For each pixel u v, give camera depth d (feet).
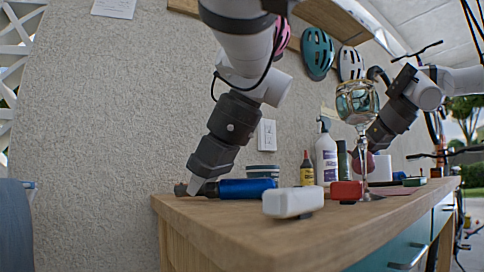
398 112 1.395
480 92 1.014
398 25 6.652
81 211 1.550
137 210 1.787
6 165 1.418
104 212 1.645
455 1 4.544
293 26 3.214
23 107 1.388
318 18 3.313
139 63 1.963
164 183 1.942
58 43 1.578
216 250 0.588
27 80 1.417
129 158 1.820
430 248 2.597
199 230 0.715
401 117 1.389
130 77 1.906
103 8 1.812
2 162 1.372
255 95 1.181
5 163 1.421
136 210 1.783
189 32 2.276
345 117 1.136
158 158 1.948
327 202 1.115
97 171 1.667
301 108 2.964
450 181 1.569
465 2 0.516
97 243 1.569
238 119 1.203
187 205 1.157
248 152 2.429
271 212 0.657
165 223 1.660
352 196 0.942
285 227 0.604
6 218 0.666
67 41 1.623
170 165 1.994
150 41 2.042
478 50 0.547
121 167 1.774
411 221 0.779
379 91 4.570
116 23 1.879
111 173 1.725
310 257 0.428
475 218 7.396
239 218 0.778
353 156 1.825
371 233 0.569
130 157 1.825
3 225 0.628
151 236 1.808
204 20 0.615
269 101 1.205
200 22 2.365
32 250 0.876
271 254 0.387
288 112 2.823
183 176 2.040
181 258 1.249
